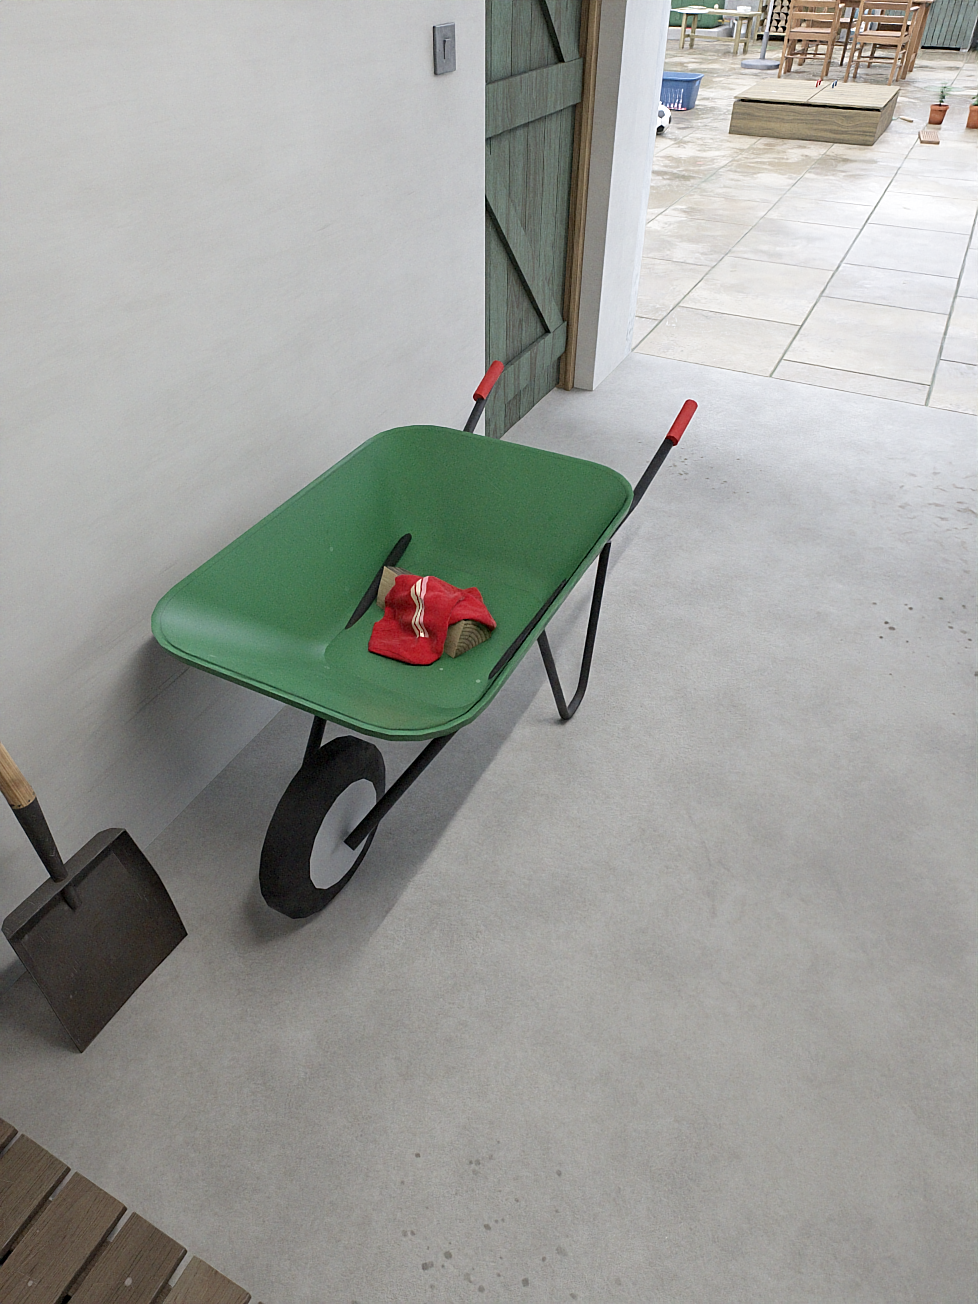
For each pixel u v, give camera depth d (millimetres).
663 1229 1221
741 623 2269
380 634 1712
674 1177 1271
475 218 2153
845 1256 1196
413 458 1894
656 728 1975
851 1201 1247
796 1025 1445
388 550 1873
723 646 2197
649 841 1733
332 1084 1373
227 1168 1281
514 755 1912
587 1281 1174
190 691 1701
